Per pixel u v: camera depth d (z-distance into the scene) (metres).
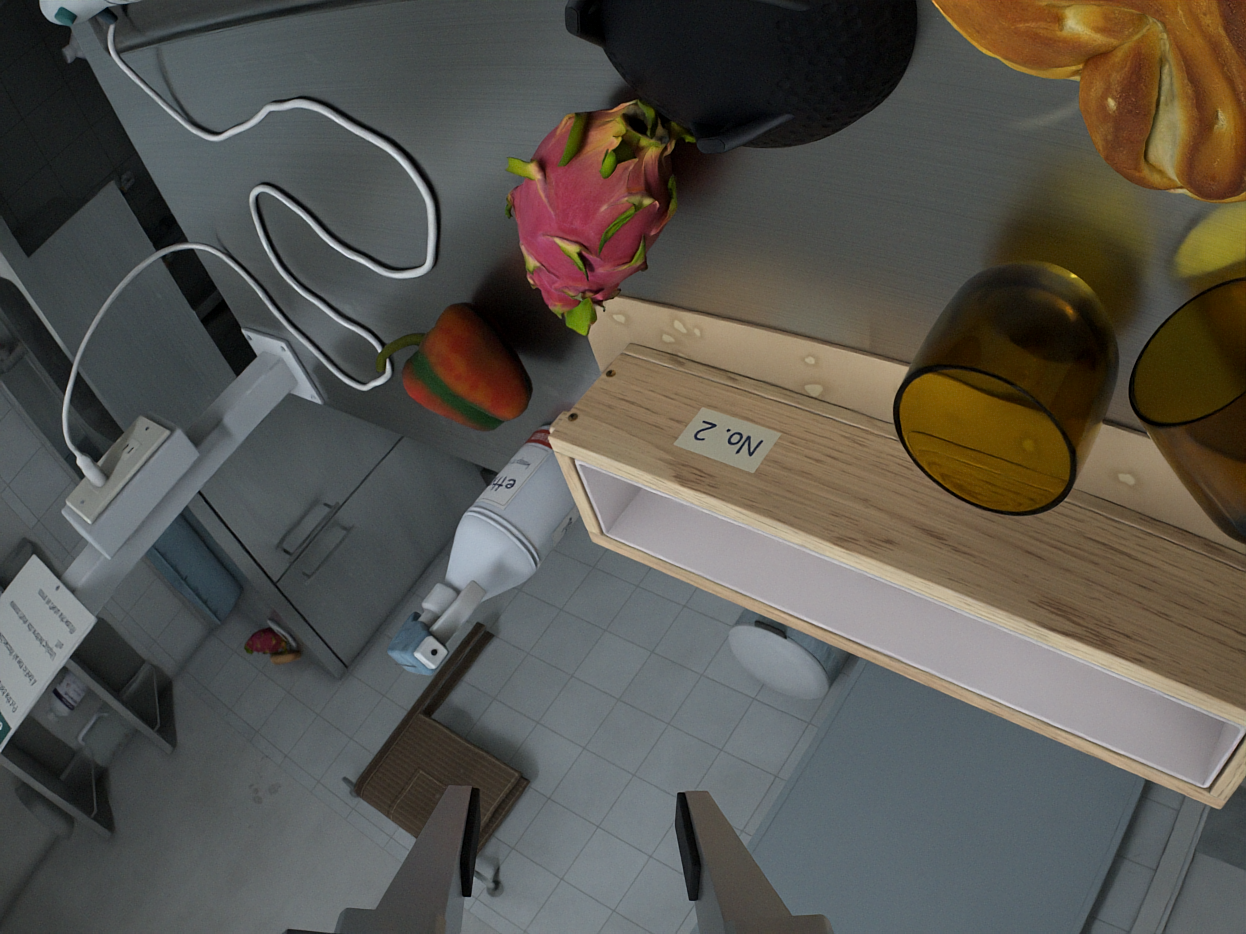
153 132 0.722
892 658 0.522
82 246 1.595
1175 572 0.417
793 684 2.085
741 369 0.544
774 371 0.529
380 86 0.517
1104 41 0.235
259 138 0.637
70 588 0.808
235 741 2.585
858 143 0.379
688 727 2.302
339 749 2.487
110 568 0.835
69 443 0.772
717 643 2.425
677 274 0.515
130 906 2.312
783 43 0.301
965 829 1.574
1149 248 0.332
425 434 0.887
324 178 0.633
